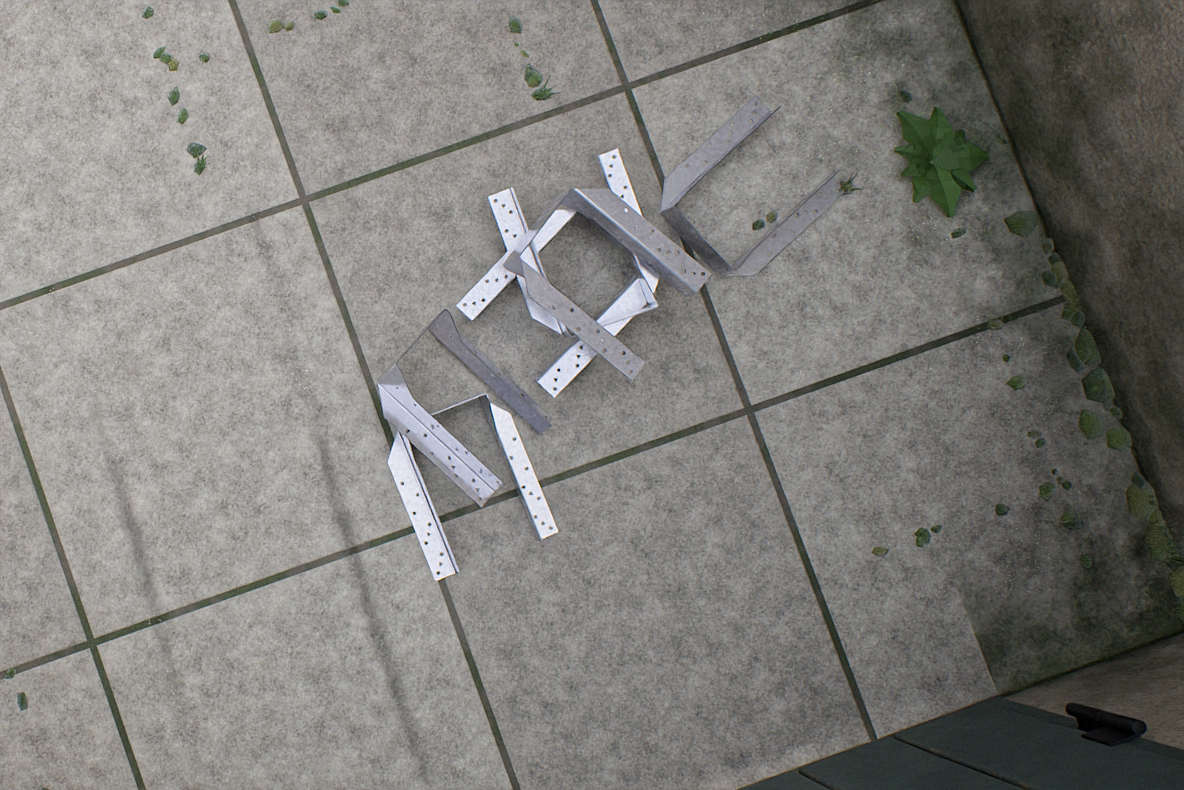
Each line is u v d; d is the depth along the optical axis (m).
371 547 1.708
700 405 1.717
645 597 1.702
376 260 1.731
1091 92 1.573
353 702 1.696
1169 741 1.408
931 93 1.740
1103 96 1.557
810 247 1.729
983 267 1.726
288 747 1.693
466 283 1.729
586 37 1.748
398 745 1.692
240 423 1.719
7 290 1.732
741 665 1.696
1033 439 1.712
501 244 1.731
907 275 1.726
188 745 1.694
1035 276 1.725
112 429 1.720
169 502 1.713
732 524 1.707
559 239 1.731
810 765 1.643
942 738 1.582
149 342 1.726
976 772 1.455
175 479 1.715
